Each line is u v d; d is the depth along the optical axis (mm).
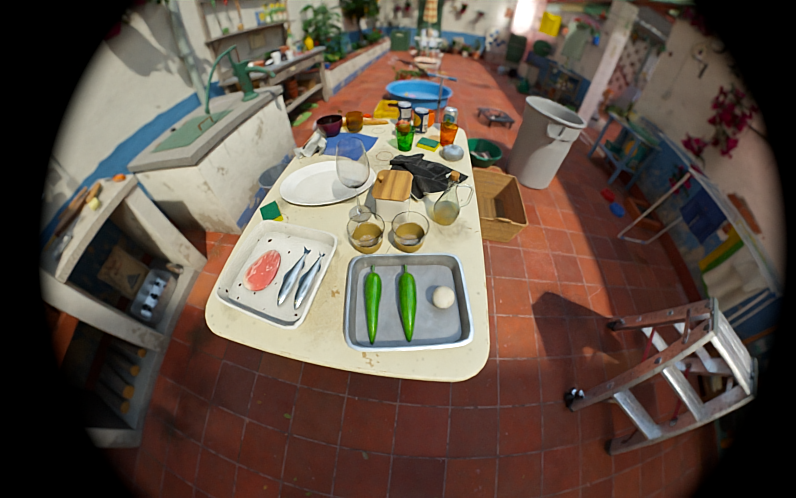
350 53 3926
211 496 505
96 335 637
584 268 1432
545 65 4032
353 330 440
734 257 612
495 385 990
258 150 1411
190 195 1089
